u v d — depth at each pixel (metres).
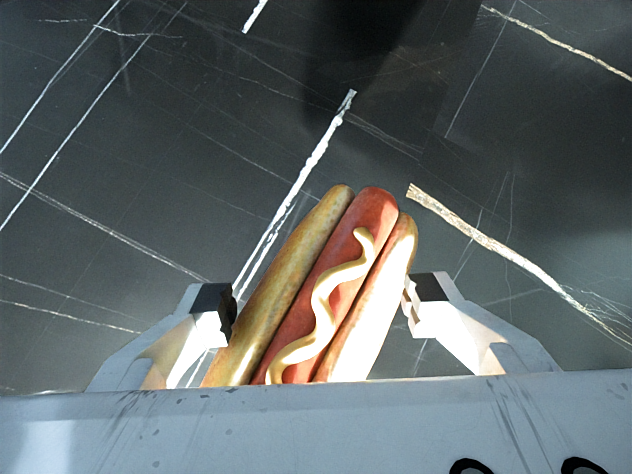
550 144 0.218
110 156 0.167
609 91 0.229
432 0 0.207
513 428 0.051
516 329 0.079
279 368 0.092
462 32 0.210
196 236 0.173
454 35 0.209
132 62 0.172
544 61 0.221
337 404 0.057
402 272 0.106
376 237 0.101
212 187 0.176
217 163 0.177
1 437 0.054
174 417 0.056
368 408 0.056
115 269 0.165
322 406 0.056
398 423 0.053
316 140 0.188
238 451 0.051
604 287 0.219
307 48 0.190
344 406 0.056
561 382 0.059
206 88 0.178
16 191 0.159
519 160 0.212
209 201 0.175
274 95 0.185
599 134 0.226
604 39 0.231
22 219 0.158
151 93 0.173
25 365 0.155
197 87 0.177
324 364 0.099
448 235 0.200
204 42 0.179
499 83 0.213
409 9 0.204
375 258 0.105
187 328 0.092
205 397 0.060
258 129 0.182
